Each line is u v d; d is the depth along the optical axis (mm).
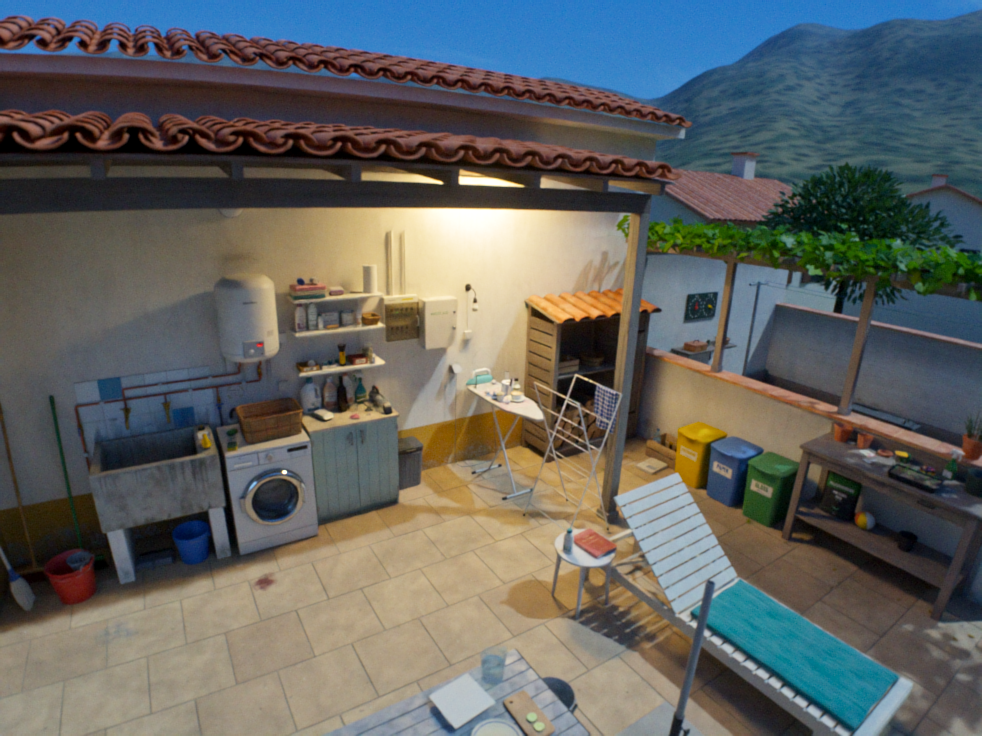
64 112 2854
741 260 4804
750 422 5055
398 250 4587
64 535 3750
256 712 2703
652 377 6034
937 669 2995
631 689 2944
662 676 3032
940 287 3238
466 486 5087
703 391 5473
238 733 2576
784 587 3777
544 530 4433
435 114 4424
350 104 4044
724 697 2882
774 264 4394
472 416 5493
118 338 3633
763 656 2740
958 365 6061
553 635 3339
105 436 3737
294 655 3092
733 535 4404
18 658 2852
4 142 1970
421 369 5027
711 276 6964
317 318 4374
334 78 3658
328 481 4314
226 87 3478
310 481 4078
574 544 3538
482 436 5634
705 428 5201
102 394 3659
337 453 4291
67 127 2063
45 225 3222
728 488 4795
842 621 3432
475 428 5556
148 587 3549
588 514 4680
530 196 3284
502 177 3364
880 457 3913
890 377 6759
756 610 3076
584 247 5675
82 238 3357
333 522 4434
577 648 3235
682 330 6935
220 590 3580
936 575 3471
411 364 4956
